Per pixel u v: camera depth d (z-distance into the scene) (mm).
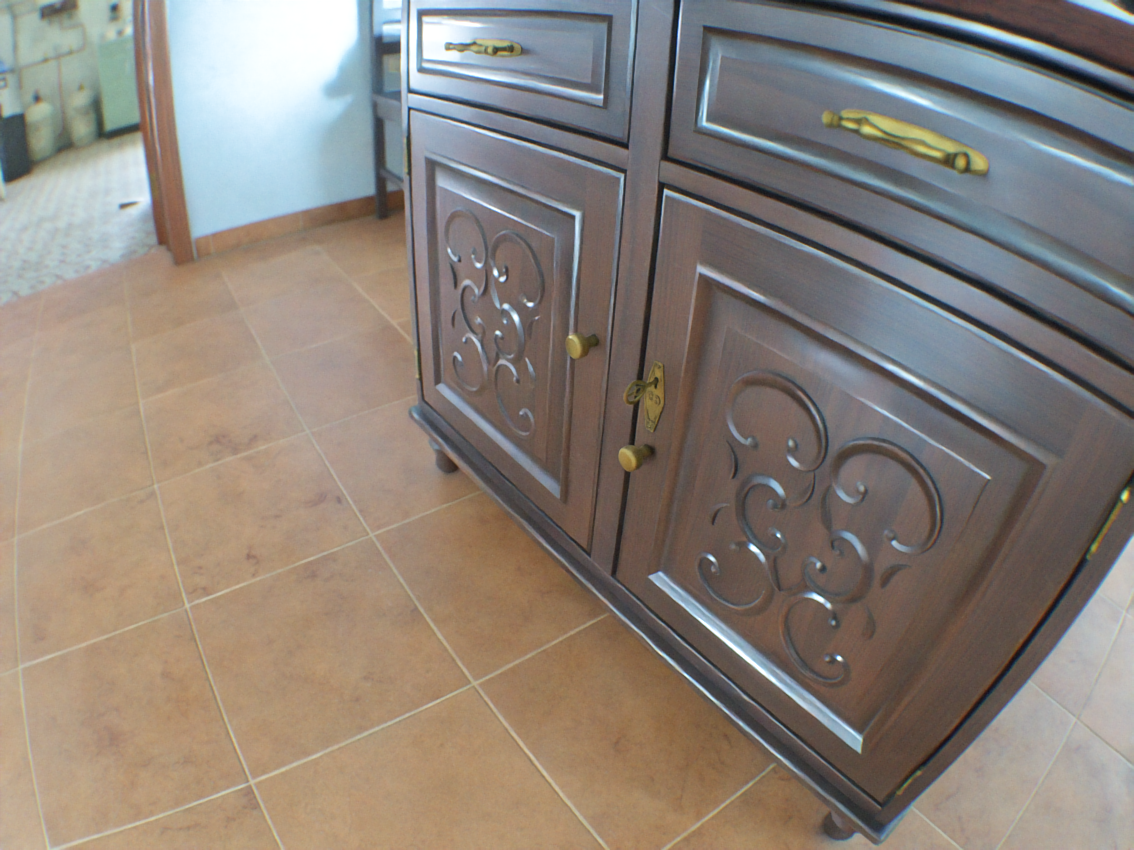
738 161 485
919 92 348
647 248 597
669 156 543
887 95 365
